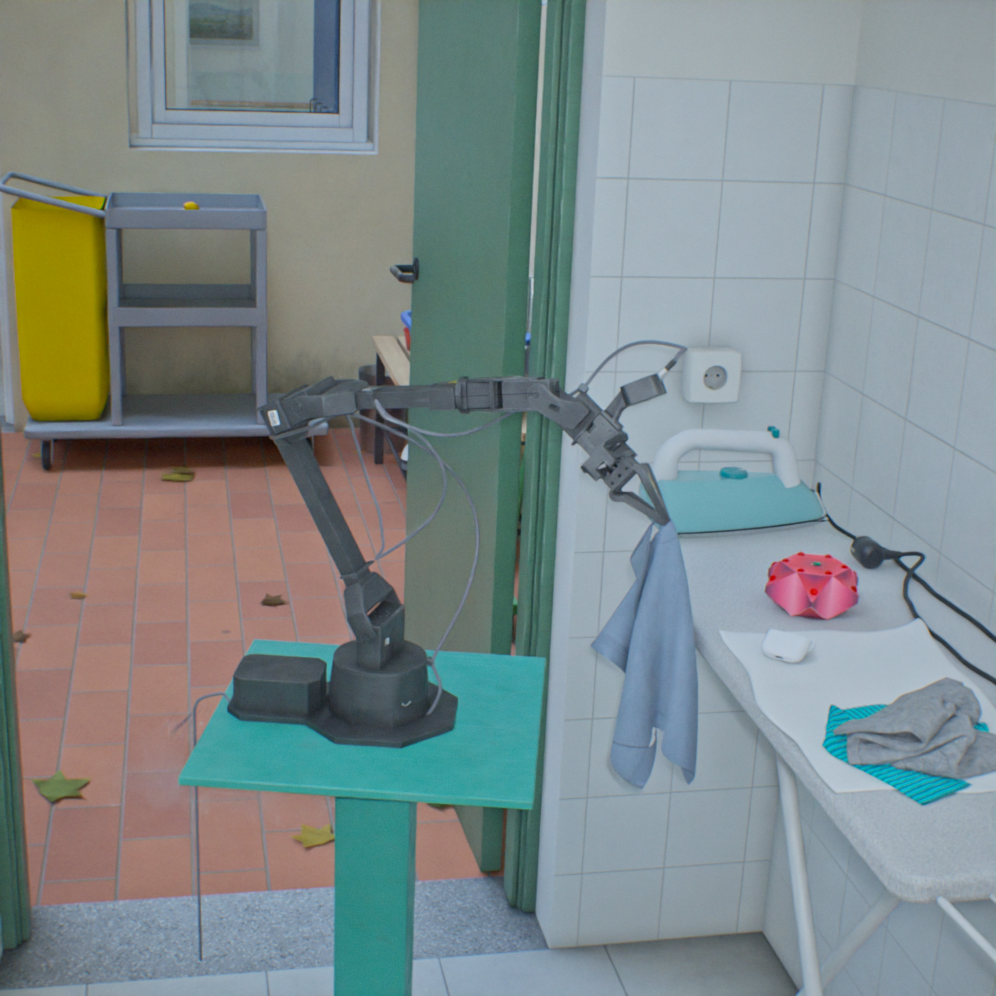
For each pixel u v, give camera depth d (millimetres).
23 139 5436
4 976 2585
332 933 2751
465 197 2892
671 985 2643
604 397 2430
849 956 1976
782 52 2314
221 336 5789
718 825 2721
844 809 1464
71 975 2597
